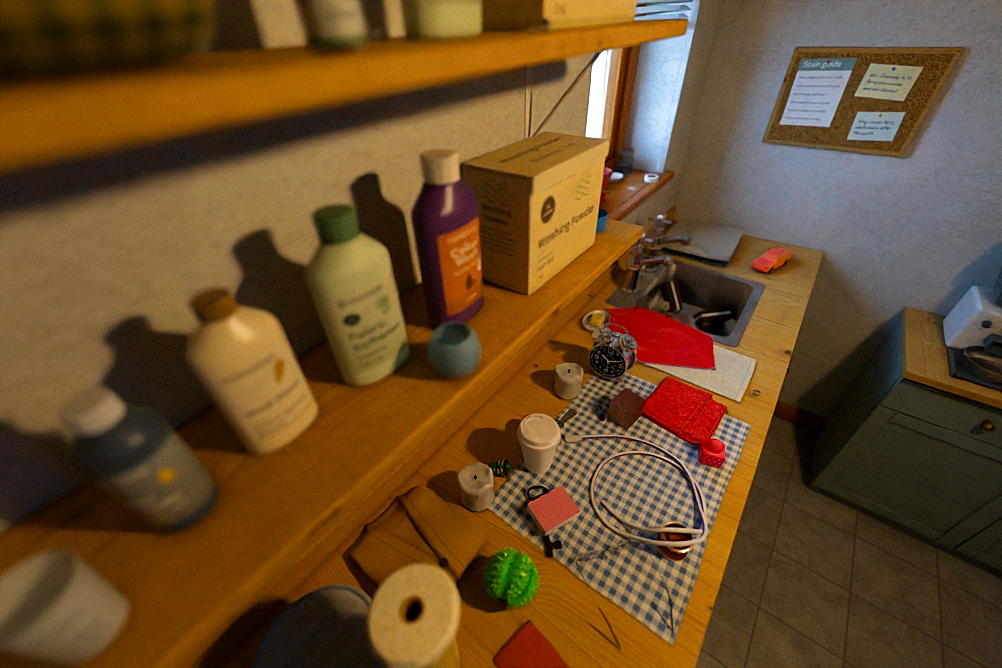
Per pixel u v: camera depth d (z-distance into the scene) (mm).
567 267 733
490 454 929
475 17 422
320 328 586
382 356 504
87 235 356
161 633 313
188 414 482
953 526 1460
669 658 627
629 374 1112
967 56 1162
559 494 818
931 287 1470
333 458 432
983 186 1270
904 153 1338
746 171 1635
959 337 1308
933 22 1168
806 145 1468
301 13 331
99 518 389
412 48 302
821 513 1688
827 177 1490
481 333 592
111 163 351
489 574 674
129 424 316
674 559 730
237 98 209
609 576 719
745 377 1081
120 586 341
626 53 1386
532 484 865
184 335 447
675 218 1905
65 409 297
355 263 425
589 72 902
